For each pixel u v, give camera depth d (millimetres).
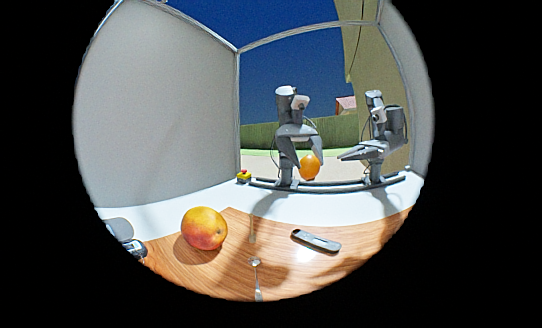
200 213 198
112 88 212
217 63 737
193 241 136
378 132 170
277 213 344
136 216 170
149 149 352
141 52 306
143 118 343
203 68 635
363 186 325
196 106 587
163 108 427
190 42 542
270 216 330
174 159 447
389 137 143
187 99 541
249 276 85
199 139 585
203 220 181
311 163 201
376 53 944
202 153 589
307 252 137
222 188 582
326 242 142
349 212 231
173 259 85
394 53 268
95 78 126
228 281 65
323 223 232
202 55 625
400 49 200
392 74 704
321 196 404
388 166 884
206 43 649
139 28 257
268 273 92
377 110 171
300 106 267
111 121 214
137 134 313
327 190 416
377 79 1176
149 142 357
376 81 1229
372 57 1119
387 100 977
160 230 170
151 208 259
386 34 269
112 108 218
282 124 324
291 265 107
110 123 209
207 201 426
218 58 746
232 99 851
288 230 241
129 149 273
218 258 134
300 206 366
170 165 423
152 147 365
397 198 124
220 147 708
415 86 164
